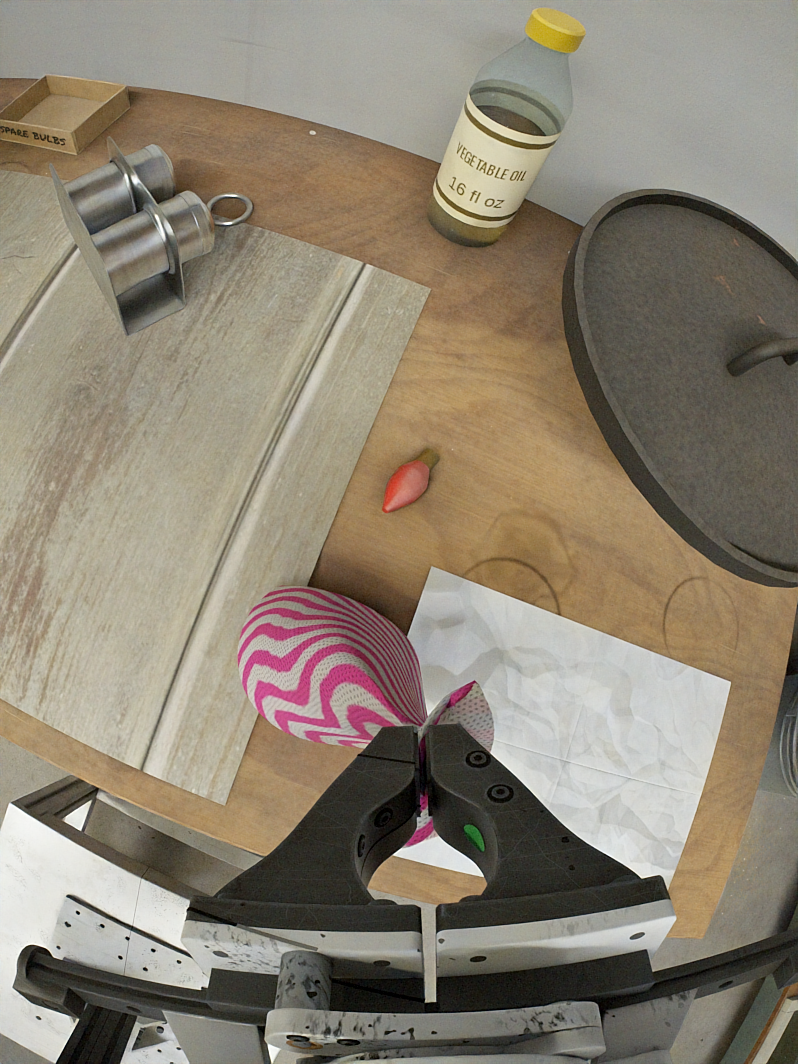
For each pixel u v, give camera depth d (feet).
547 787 1.130
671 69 0.898
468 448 1.253
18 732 0.961
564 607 1.219
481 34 0.993
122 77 1.304
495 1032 0.227
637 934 0.280
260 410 1.182
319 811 0.423
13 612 1.003
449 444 1.247
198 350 1.184
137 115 1.308
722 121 0.965
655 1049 0.235
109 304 1.135
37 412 1.091
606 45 0.909
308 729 0.815
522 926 0.285
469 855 0.452
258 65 1.225
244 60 1.212
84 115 1.274
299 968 0.268
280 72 1.241
